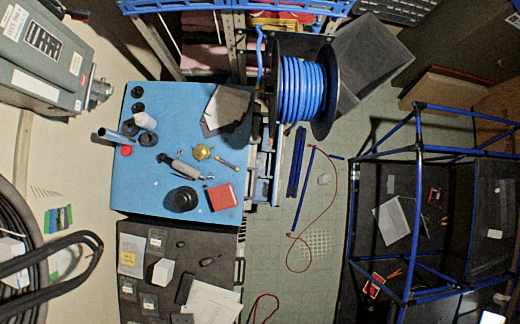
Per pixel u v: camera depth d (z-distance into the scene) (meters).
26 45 0.345
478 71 1.439
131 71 1.126
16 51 0.324
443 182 1.869
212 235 1.026
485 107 1.779
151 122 0.967
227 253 1.020
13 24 0.295
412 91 1.827
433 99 1.821
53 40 0.418
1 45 0.284
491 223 1.109
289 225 2.003
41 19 0.364
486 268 1.076
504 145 1.562
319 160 2.039
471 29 1.018
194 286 1.009
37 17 0.351
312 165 2.036
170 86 1.040
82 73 0.579
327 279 1.968
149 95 1.037
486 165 1.134
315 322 1.939
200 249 1.021
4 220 0.387
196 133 1.025
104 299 0.901
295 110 0.707
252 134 1.099
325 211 2.010
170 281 1.011
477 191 1.129
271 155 1.544
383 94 2.080
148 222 1.075
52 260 0.621
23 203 0.352
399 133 2.055
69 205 0.732
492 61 1.239
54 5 0.407
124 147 1.006
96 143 0.895
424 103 1.074
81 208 0.803
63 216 0.697
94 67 0.648
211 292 1.006
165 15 1.446
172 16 1.579
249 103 1.033
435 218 1.848
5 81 0.330
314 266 1.978
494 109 1.663
